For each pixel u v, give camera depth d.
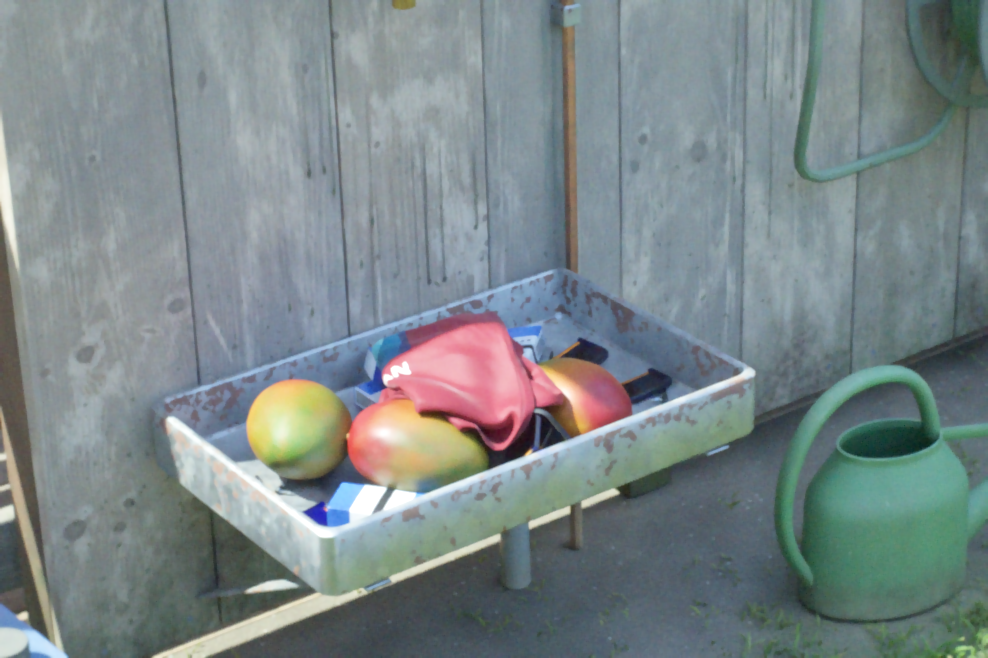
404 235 2.852
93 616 2.778
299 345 2.817
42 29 2.488
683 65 3.014
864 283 3.343
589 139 2.967
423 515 2.507
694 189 3.097
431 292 2.904
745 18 3.054
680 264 3.128
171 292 2.689
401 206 2.834
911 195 3.337
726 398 2.709
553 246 2.992
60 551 2.721
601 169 2.995
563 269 2.977
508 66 2.855
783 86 3.126
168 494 2.781
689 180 3.086
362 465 2.598
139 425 2.725
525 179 2.929
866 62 3.198
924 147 3.266
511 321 2.962
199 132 2.640
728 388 2.706
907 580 2.971
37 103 2.514
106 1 2.520
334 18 2.692
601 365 2.890
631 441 2.646
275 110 2.688
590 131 2.963
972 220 3.429
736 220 3.159
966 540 3.033
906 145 3.247
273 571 2.910
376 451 2.581
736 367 2.746
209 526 2.831
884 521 2.930
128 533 2.767
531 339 2.881
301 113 2.709
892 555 2.951
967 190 3.401
